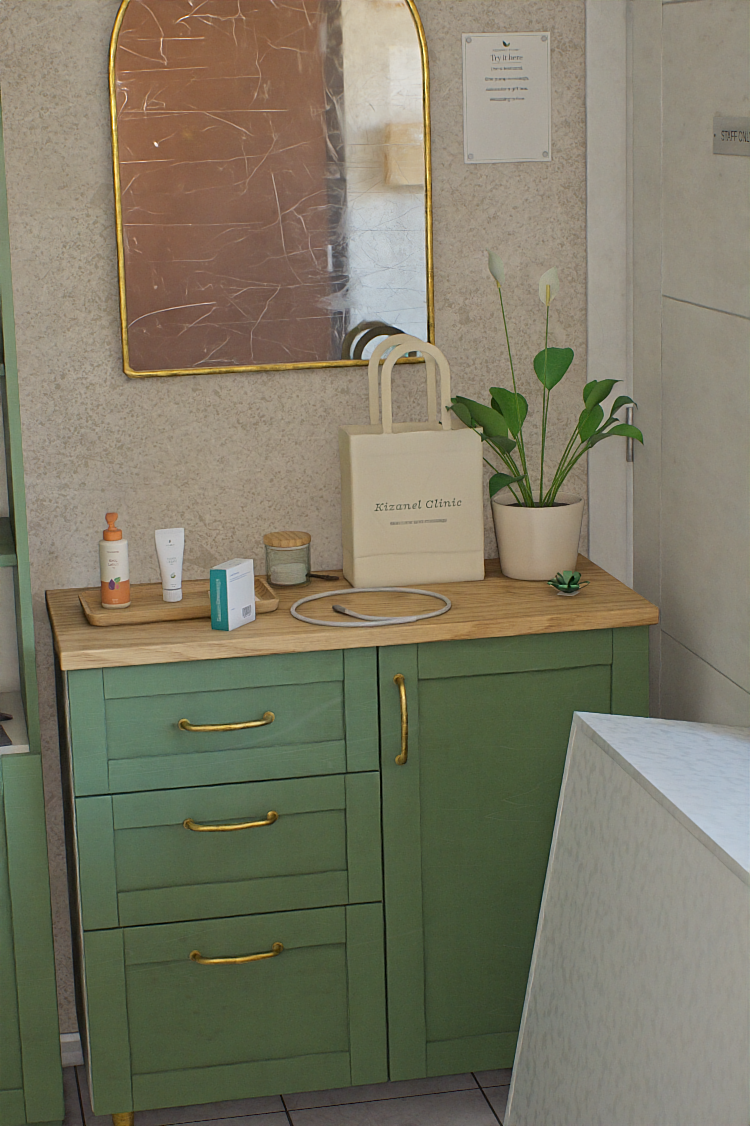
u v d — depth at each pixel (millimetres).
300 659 3202
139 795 3196
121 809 3195
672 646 3533
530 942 3385
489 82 3502
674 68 3328
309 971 3319
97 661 3121
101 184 3414
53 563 3528
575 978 2781
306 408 3559
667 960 2484
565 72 3527
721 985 2327
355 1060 3359
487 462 3477
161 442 3522
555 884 2897
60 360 3460
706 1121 2327
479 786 3311
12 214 3396
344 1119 3477
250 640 3161
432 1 3459
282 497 3583
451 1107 3508
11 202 3392
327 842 3279
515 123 3525
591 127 3543
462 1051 3394
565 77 3529
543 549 3452
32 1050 3310
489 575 3523
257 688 3205
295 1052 3343
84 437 3494
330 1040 3351
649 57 3439
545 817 3344
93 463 3506
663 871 2524
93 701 3151
